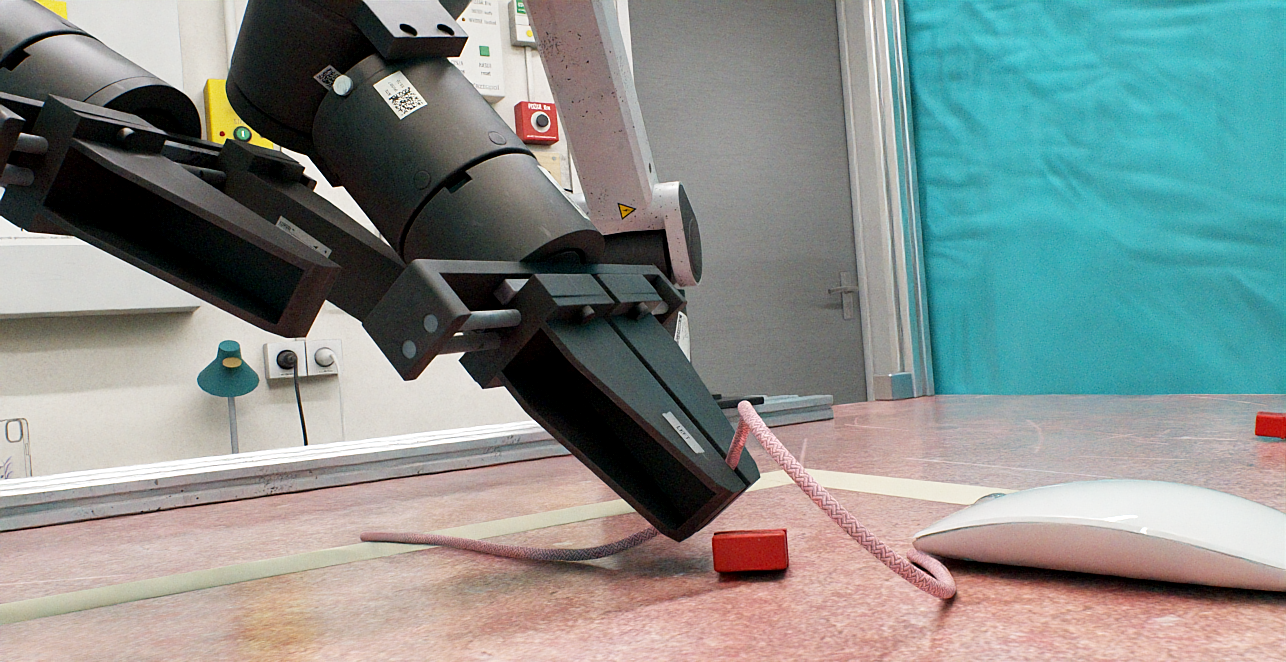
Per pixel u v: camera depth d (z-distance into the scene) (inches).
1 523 19.67
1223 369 29.27
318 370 75.58
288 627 10.36
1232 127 28.57
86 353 69.12
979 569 10.51
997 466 18.05
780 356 114.22
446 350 10.28
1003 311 35.94
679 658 8.28
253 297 11.47
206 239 11.60
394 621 10.26
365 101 12.22
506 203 11.77
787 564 11.10
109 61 12.41
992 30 35.58
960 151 37.38
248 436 74.44
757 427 9.18
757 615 9.40
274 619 10.75
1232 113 28.54
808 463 20.65
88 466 68.89
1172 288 30.48
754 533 10.83
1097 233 32.55
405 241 12.22
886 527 13.18
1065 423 24.59
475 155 11.98
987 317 36.66
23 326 67.24
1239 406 25.39
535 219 11.75
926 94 38.66
